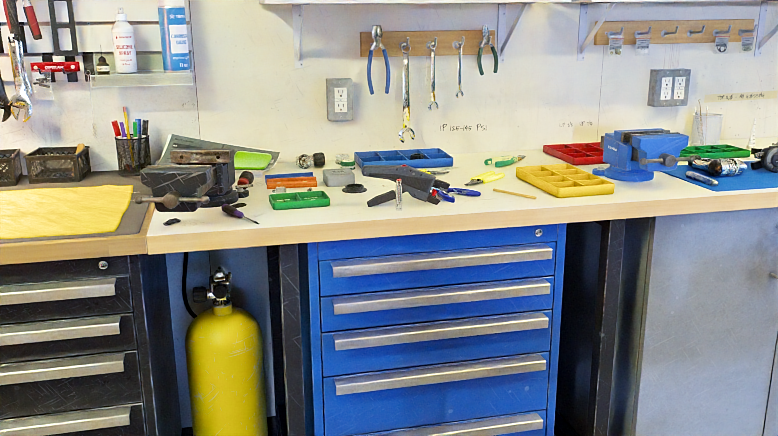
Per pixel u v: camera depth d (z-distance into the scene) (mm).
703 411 1927
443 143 2205
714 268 1814
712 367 1895
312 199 1670
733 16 2311
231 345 1697
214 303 1738
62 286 1438
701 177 1826
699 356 1876
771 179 1858
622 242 1729
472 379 1735
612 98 2292
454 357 1708
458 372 1682
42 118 1934
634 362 1873
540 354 1760
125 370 1536
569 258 2193
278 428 2218
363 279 1604
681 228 1761
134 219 1539
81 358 1507
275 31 2009
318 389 1650
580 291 2138
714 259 1807
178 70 1883
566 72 2234
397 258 1596
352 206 1644
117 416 1524
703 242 1786
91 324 1466
